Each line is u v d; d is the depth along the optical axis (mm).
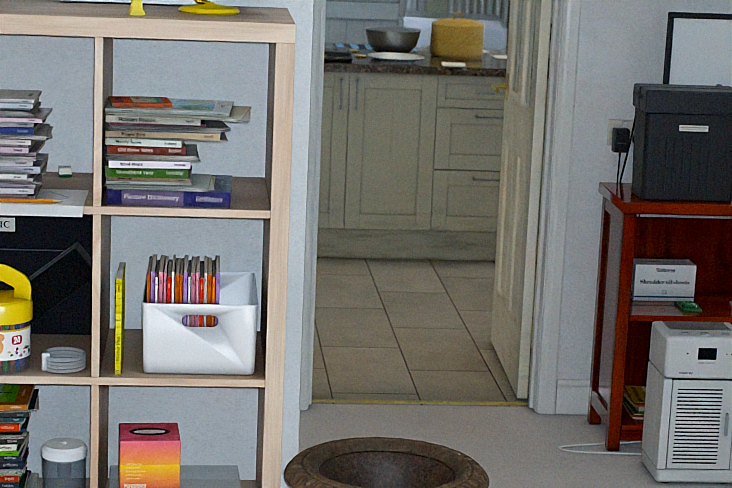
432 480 3753
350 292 7589
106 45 3581
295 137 3941
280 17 3614
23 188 3549
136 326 3999
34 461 4044
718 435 5327
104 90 3547
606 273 5755
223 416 4060
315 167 5769
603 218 5764
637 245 5817
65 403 4022
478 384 6312
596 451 5633
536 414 5991
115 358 3615
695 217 5920
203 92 3903
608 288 5722
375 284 7754
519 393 6130
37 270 3865
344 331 6951
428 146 8115
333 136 8068
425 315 7253
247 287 3911
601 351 5800
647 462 5446
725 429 5312
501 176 6707
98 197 3521
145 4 3790
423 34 9606
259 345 3884
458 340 6890
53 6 3645
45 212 3492
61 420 4030
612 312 5659
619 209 5483
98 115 3487
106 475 3986
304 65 3910
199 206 3560
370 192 8143
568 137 5810
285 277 3585
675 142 5441
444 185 8159
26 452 3786
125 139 3521
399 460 3809
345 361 6532
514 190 6352
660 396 5311
